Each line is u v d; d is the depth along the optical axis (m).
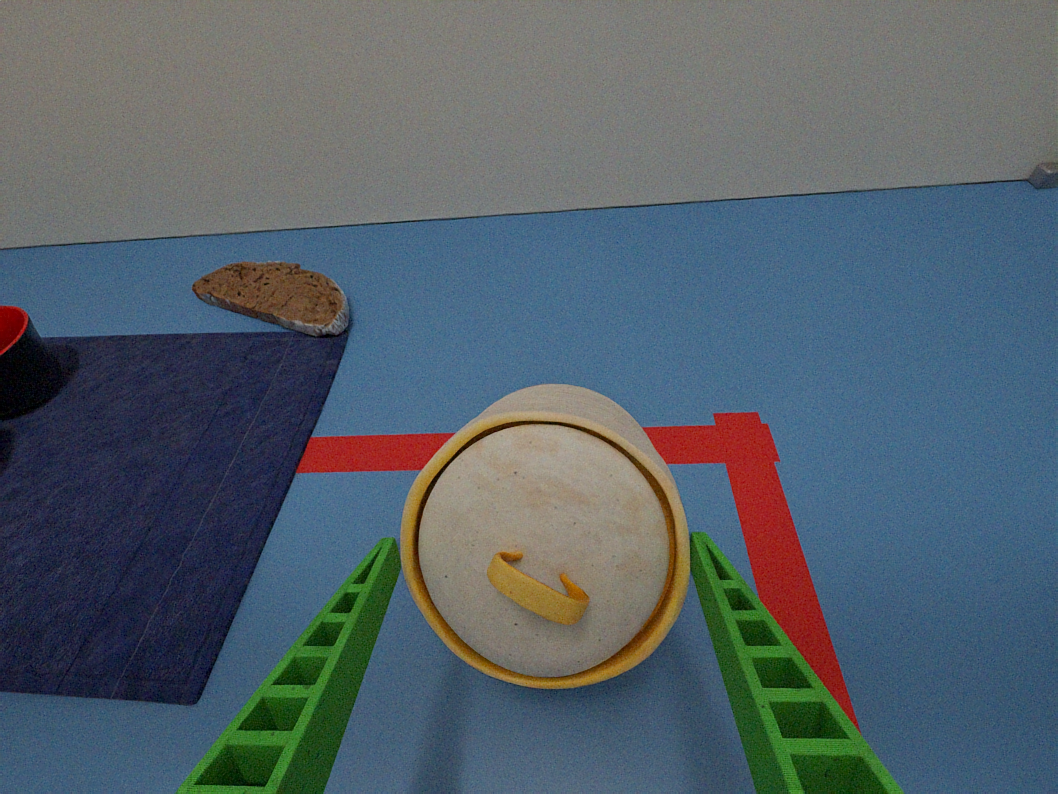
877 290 0.432
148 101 0.477
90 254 0.582
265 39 0.437
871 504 0.314
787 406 0.365
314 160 0.516
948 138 0.484
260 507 0.346
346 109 0.478
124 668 0.288
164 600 0.311
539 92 0.463
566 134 0.490
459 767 0.249
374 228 0.563
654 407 0.375
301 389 0.413
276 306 0.466
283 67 0.453
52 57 0.451
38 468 0.385
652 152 0.501
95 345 0.471
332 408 0.402
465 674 0.274
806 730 0.114
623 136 0.490
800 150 0.496
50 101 0.479
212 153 0.513
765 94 0.459
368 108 0.477
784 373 0.384
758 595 0.286
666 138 0.491
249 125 0.491
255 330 0.471
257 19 0.426
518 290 0.474
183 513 0.349
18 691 0.285
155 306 0.508
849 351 0.392
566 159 0.509
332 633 0.141
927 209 0.496
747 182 0.522
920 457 0.331
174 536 0.338
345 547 0.327
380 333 0.453
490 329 0.444
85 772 0.261
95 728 0.274
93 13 0.425
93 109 0.484
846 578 0.288
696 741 0.247
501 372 0.411
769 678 0.123
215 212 0.563
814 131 0.483
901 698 0.250
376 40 0.435
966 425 0.343
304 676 0.133
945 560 0.289
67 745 0.270
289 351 0.442
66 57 0.451
